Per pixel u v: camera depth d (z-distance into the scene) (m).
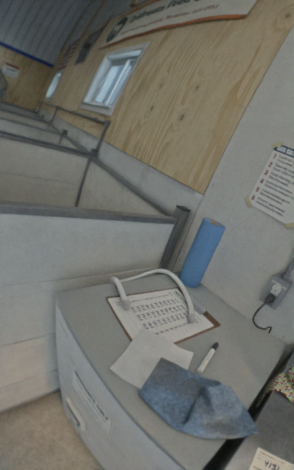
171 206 1.062
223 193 0.927
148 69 1.256
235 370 0.520
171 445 0.260
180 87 1.083
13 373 0.457
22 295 0.456
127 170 1.259
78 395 0.426
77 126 1.802
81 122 1.754
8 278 0.402
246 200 0.873
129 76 1.356
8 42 2.286
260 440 0.320
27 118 2.041
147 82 1.241
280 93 0.817
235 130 0.909
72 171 1.368
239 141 0.899
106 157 1.407
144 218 0.787
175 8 1.187
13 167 0.948
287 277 0.761
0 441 0.322
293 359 0.638
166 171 1.089
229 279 0.905
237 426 0.340
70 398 0.475
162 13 1.268
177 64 1.115
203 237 0.782
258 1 0.870
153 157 1.145
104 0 2.319
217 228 0.778
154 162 1.138
